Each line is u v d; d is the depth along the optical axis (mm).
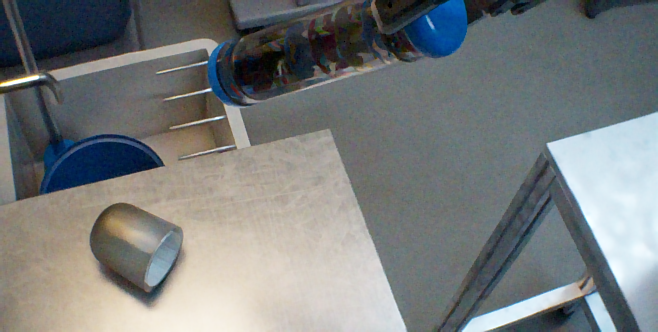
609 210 932
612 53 2230
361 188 1915
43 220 835
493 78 2132
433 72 2121
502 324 1617
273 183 887
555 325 1774
